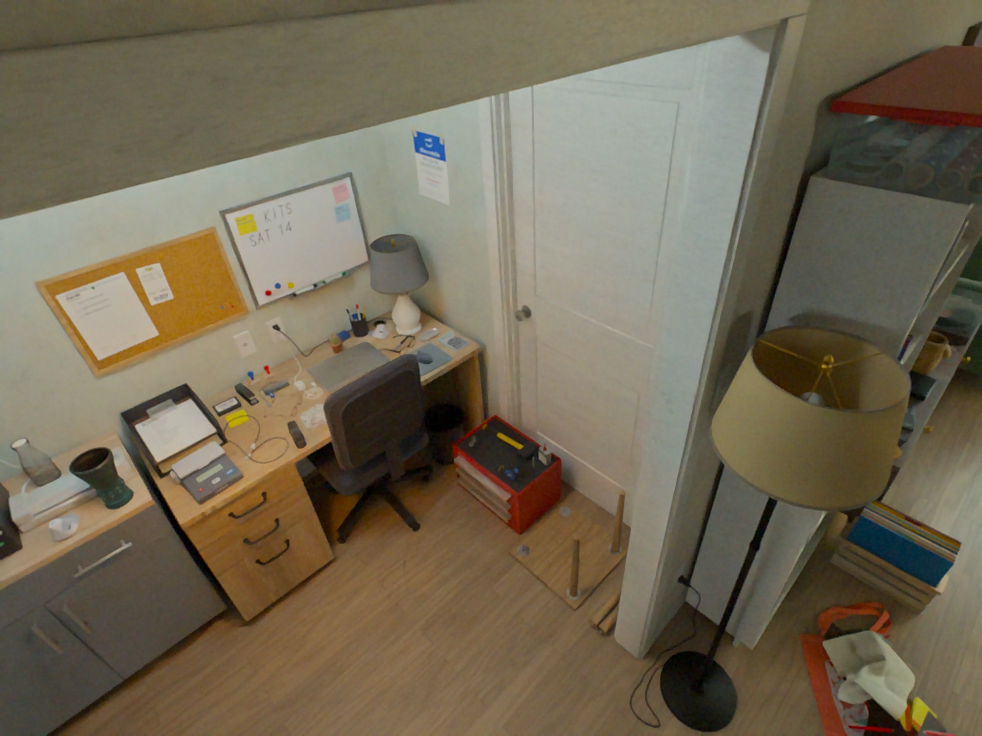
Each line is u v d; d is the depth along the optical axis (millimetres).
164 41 295
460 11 414
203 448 1990
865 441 971
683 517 1662
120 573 1843
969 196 1004
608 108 1612
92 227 1819
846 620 2135
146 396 2169
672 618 2181
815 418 972
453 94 439
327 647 2165
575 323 2155
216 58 315
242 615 2186
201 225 2056
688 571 2081
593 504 2659
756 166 933
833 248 1171
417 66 407
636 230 1738
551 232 2024
